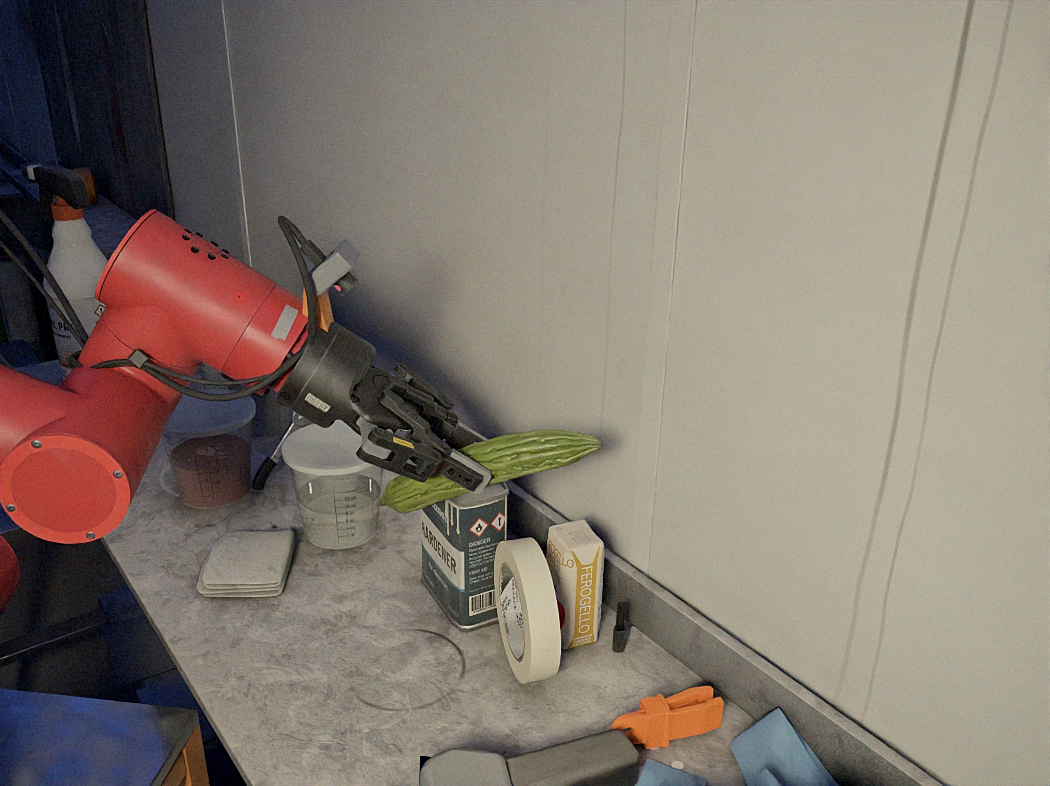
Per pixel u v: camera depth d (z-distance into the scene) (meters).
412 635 0.844
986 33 0.514
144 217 0.676
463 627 0.847
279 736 0.733
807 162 0.626
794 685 0.722
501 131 0.891
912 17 0.545
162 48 1.613
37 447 0.589
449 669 0.805
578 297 0.856
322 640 0.836
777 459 0.710
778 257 0.664
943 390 0.586
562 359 0.899
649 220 0.759
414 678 0.794
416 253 1.076
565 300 0.873
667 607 0.814
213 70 1.447
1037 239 0.518
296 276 1.376
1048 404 0.535
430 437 0.725
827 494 0.679
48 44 2.215
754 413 0.717
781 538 0.725
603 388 0.859
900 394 0.611
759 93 0.644
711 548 0.793
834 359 0.646
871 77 0.575
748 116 0.656
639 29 0.719
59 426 0.600
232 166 1.479
